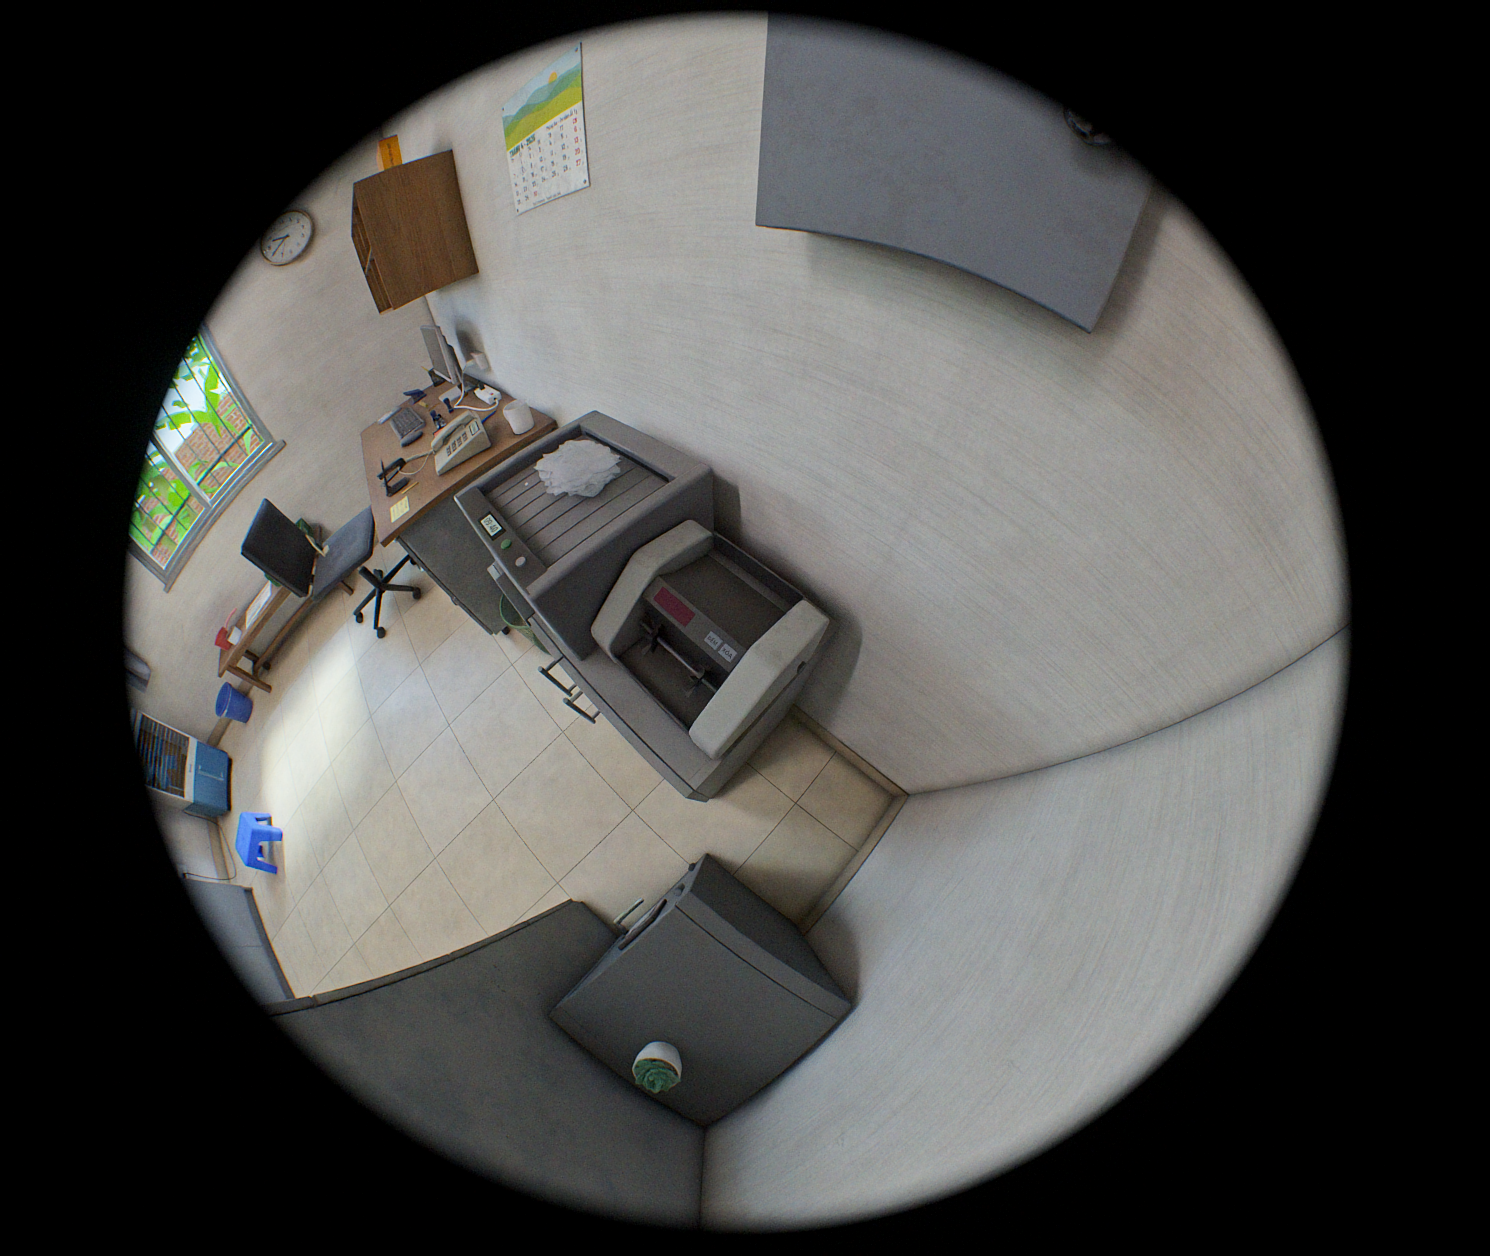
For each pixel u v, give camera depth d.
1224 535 0.137
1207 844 0.123
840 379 0.370
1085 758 0.425
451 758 1.128
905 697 0.731
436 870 0.895
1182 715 0.248
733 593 0.556
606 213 0.327
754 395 0.474
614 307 0.492
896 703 0.772
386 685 1.243
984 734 0.609
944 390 0.296
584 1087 0.251
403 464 0.901
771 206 0.184
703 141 0.183
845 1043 0.339
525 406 0.890
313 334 0.637
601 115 0.163
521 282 0.568
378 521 0.765
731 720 0.466
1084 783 0.391
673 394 0.581
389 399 1.262
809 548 0.637
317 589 0.972
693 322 0.432
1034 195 0.073
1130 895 0.182
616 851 1.034
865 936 0.613
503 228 0.436
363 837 0.881
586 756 1.192
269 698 1.075
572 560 0.459
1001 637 0.450
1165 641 0.242
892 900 0.656
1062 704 0.421
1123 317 0.119
